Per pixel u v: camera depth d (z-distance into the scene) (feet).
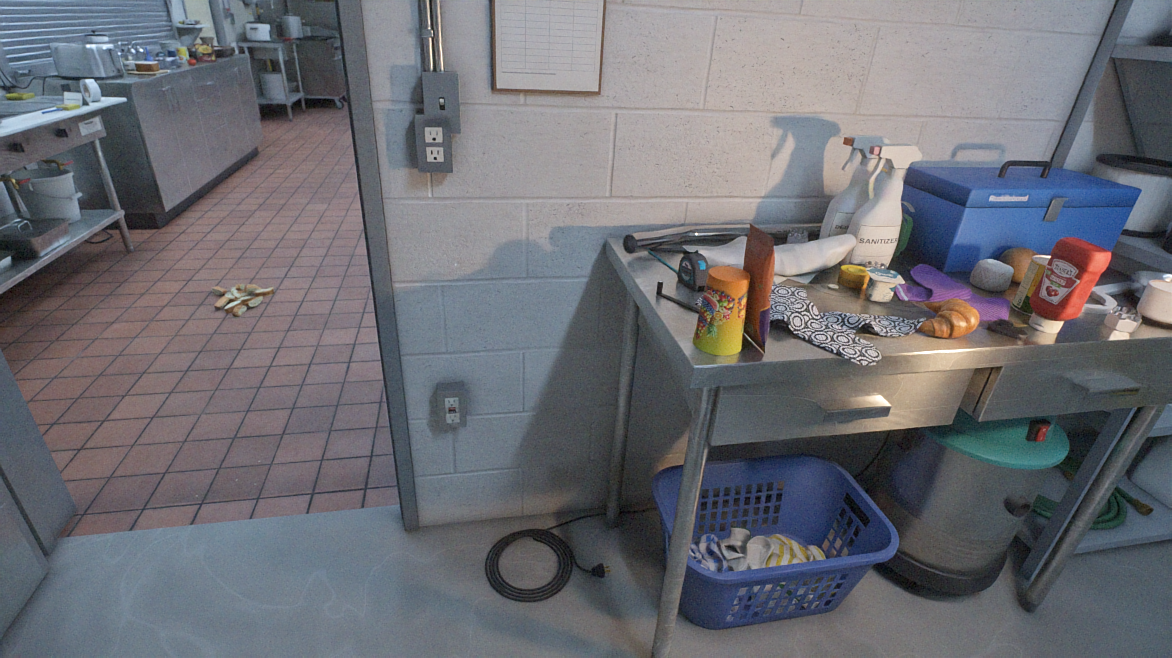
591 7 3.909
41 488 5.306
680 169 4.599
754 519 6.137
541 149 4.322
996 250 4.396
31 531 5.146
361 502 6.068
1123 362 3.801
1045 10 4.552
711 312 3.067
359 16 3.681
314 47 26.567
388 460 6.648
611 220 4.689
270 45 23.132
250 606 4.965
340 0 3.622
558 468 5.815
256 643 4.683
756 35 4.231
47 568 5.099
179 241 12.175
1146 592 5.553
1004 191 4.160
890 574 5.598
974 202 4.155
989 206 4.196
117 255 11.374
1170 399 4.084
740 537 5.799
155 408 7.258
